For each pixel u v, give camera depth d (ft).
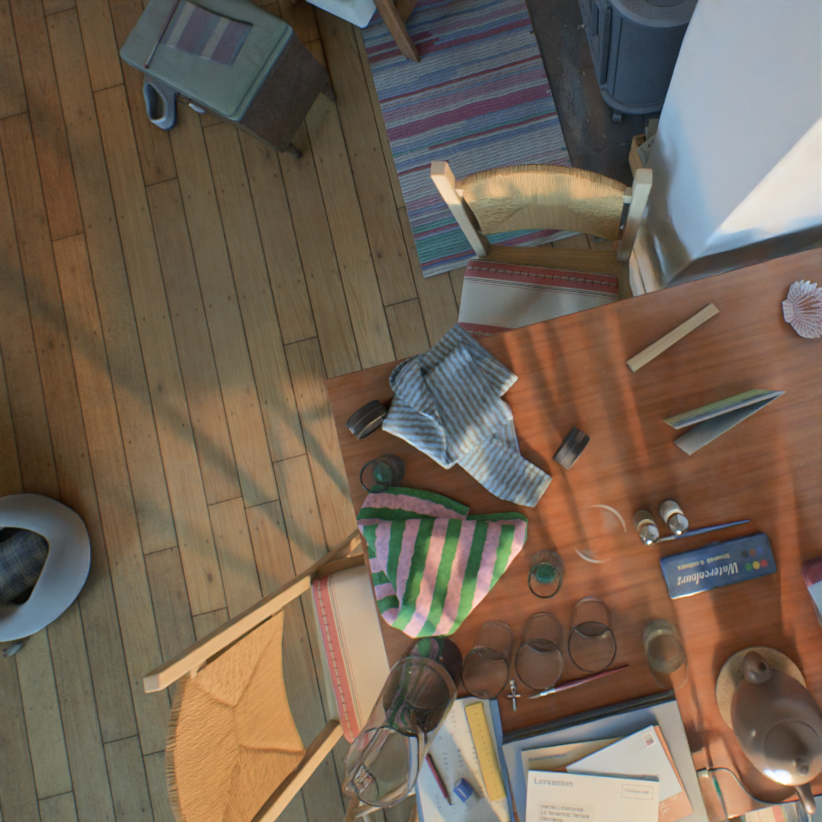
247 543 5.143
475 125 5.394
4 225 5.522
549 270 3.642
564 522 2.679
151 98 5.447
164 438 5.264
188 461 5.235
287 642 5.048
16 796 5.022
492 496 2.704
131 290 5.408
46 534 4.959
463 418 2.614
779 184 1.767
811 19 1.240
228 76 4.320
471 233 3.351
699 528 2.652
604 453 2.701
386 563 2.538
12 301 5.447
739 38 1.627
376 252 5.344
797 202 2.124
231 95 4.312
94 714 5.060
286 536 5.134
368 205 5.389
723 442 2.683
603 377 2.735
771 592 2.613
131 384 5.324
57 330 5.401
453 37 5.485
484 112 5.402
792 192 1.930
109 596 5.150
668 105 2.542
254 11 4.368
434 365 2.689
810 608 2.599
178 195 5.477
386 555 2.545
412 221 5.334
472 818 2.553
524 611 2.650
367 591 3.485
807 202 2.175
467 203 3.071
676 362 2.727
